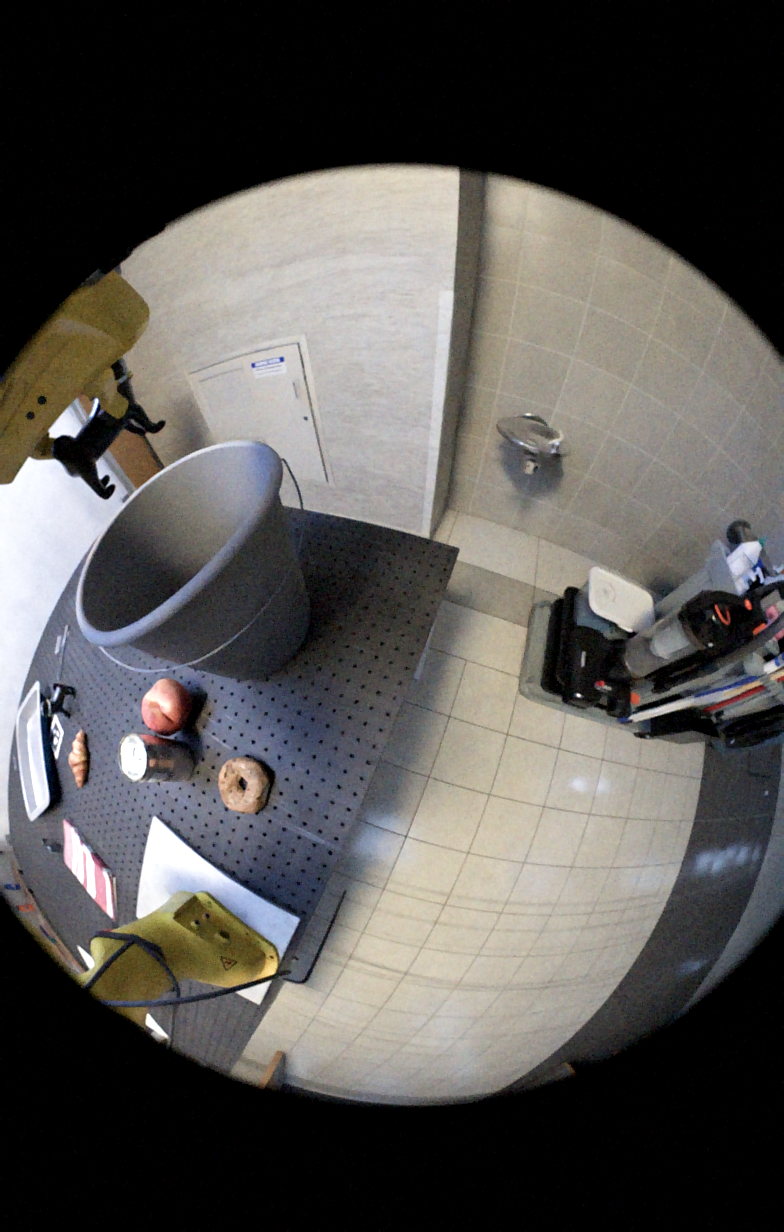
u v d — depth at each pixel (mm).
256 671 365
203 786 334
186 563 368
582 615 1033
